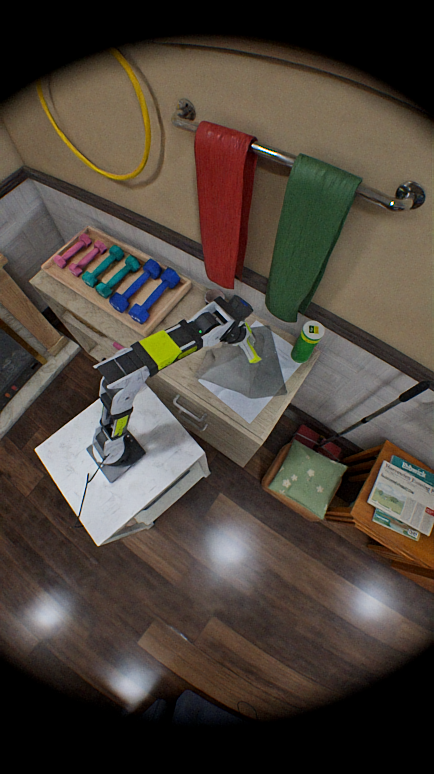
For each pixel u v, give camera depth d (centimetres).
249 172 68.6
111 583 150.6
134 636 140.5
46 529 161.1
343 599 144.6
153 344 63.6
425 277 65.3
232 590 148.5
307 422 171.0
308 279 77.5
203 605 146.0
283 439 177.7
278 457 149.9
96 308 119.5
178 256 121.2
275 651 136.4
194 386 105.9
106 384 63.4
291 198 61.2
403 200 51.1
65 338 195.5
